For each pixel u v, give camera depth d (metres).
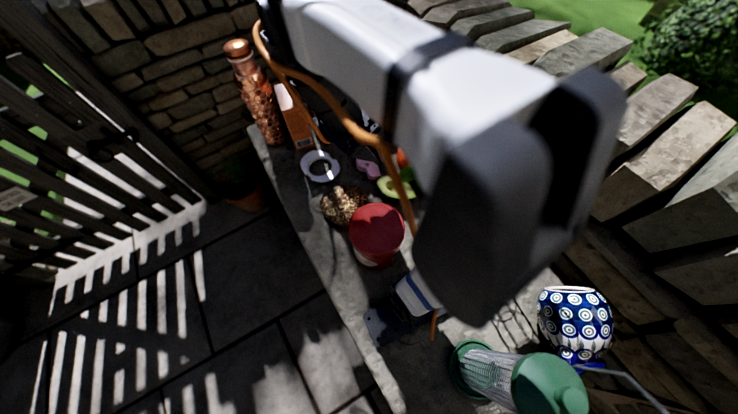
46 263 1.166
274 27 0.189
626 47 0.413
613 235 0.412
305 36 0.168
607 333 0.351
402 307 0.362
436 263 0.132
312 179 0.625
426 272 0.154
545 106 0.100
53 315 1.196
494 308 0.113
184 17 0.841
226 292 1.252
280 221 1.448
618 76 0.405
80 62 0.723
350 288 0.506
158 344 1.129
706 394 0.361
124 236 1.324
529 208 0.082
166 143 1.097
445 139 0.092
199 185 1.361
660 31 1.952
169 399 1.018
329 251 0.546
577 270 0.504
